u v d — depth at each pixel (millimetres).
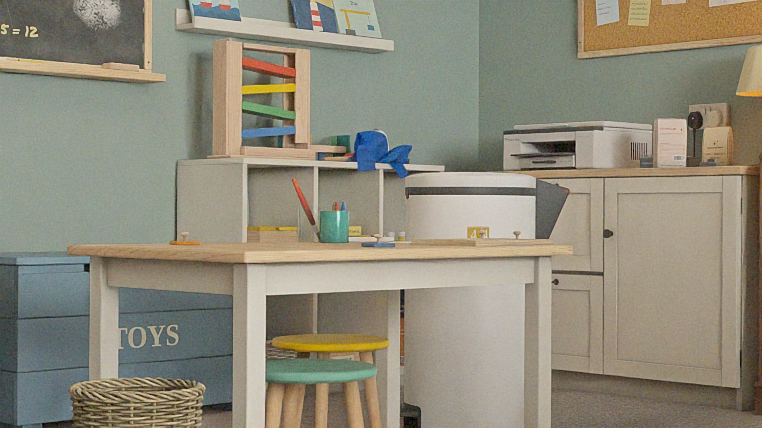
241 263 2641
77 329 3857
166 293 4059
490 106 5649
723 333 4331
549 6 5438
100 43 4457
